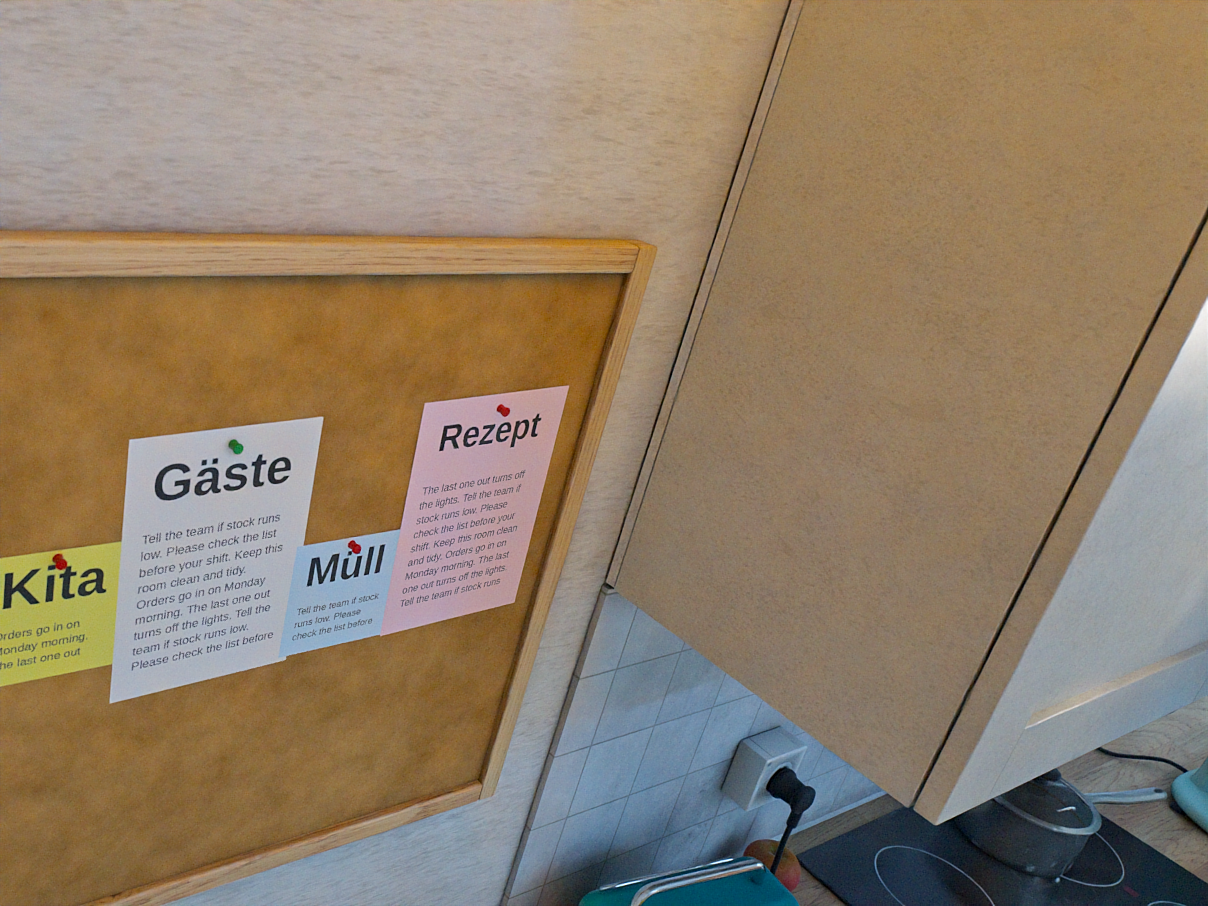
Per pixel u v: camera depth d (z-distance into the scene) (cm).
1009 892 143.8
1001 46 69.1
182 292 64.7
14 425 62.9
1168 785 173.0
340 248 68.1
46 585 68.7
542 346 82.3
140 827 82.7
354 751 91.9
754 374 86.5
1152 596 81.4
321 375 72.7
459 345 77.9
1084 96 65.3
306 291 69.2
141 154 61.4
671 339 92.1
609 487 96.6
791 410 83.8
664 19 76.5
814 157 80.8
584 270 79.9
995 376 70.8
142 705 77.4
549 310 81.0
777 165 83.5
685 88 80.4
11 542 66.2
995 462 71.1
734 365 88.0
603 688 108.7
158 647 75.6
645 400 93.8
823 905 137.3
